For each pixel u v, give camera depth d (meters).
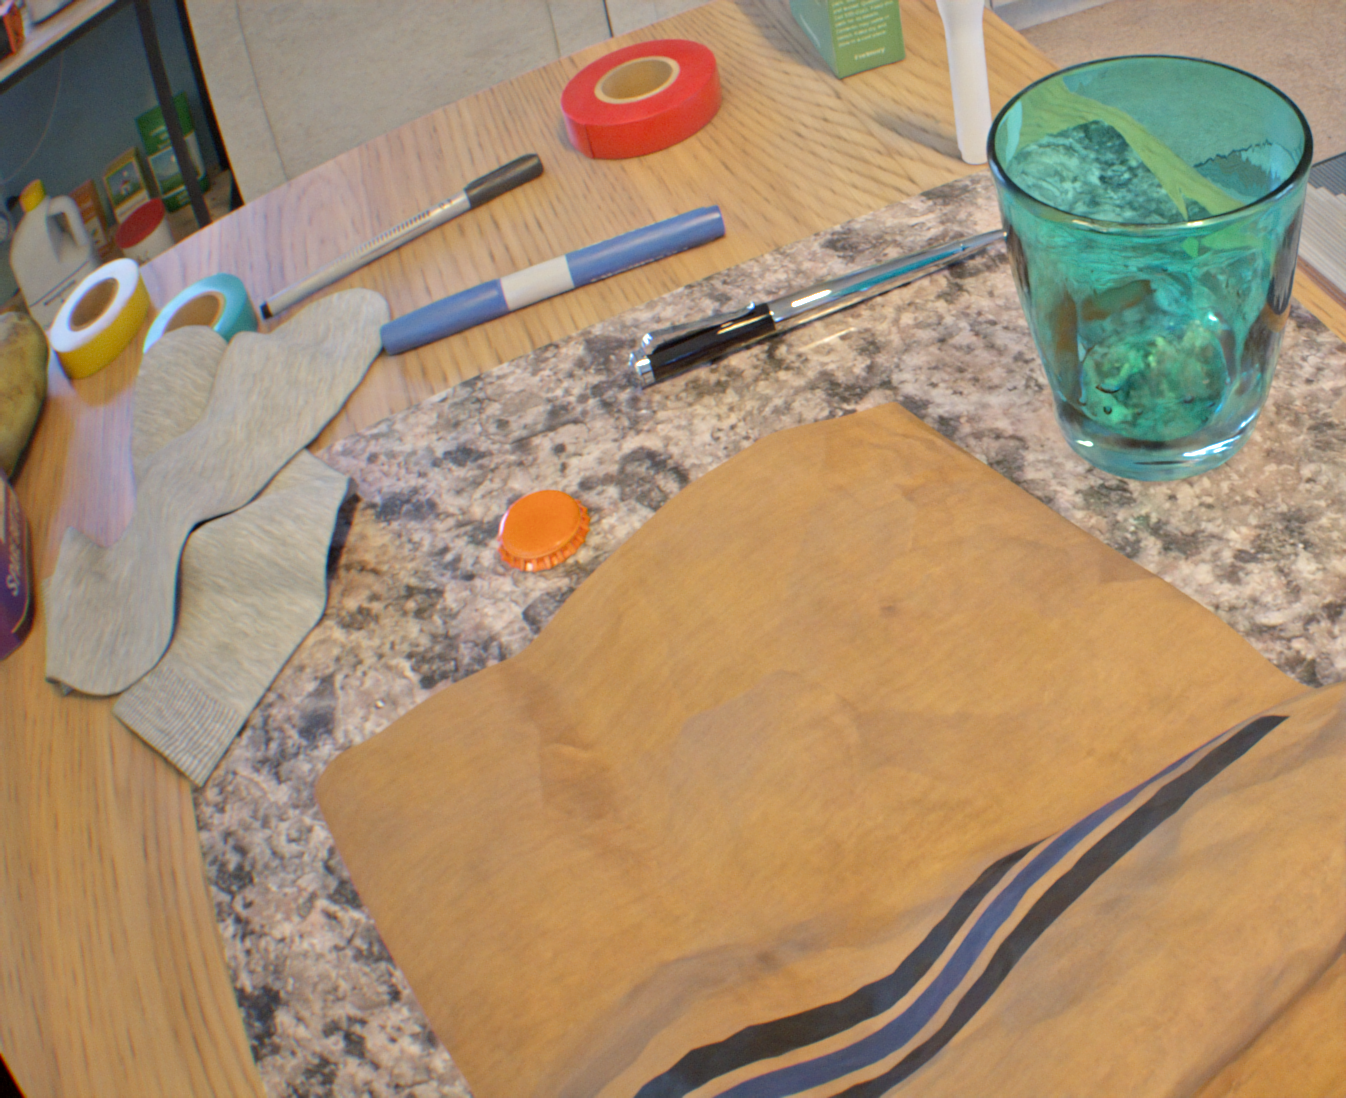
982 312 0.482
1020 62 0.603
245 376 0.457
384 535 0.418
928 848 0.335
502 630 0.390
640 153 0.565
